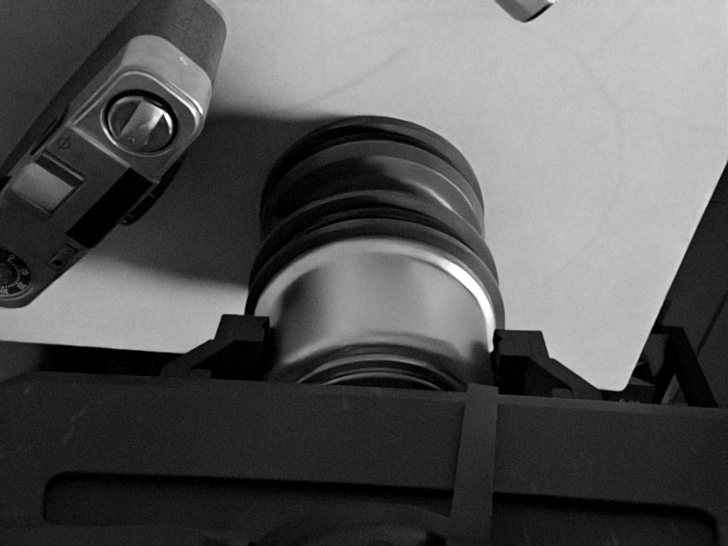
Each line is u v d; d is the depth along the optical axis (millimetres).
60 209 279
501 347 268
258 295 298
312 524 175
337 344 254
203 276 383
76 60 322
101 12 311
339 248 281
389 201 295
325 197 324
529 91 329
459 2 308
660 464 211
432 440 214
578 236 370
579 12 311
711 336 1631
